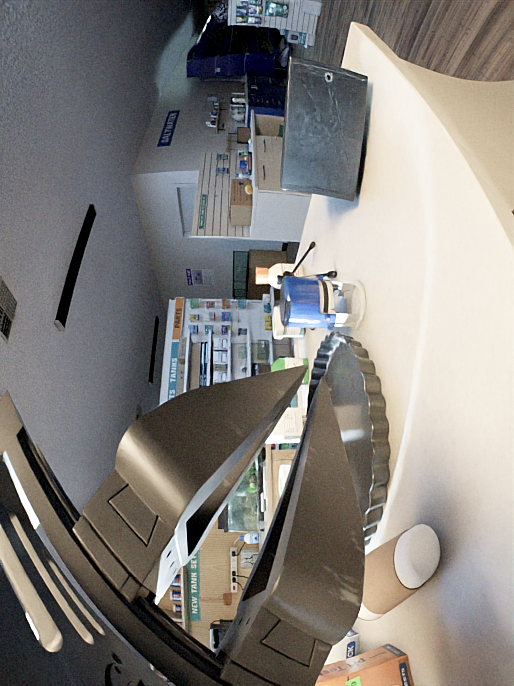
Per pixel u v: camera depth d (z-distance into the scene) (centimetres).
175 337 407.0
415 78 20.9
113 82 251.8
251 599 6.2
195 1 631.1
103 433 317.1
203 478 5.6
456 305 18.4
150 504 5.5
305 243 65.6
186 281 583.1
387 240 29.2
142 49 313.6
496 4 73.9
